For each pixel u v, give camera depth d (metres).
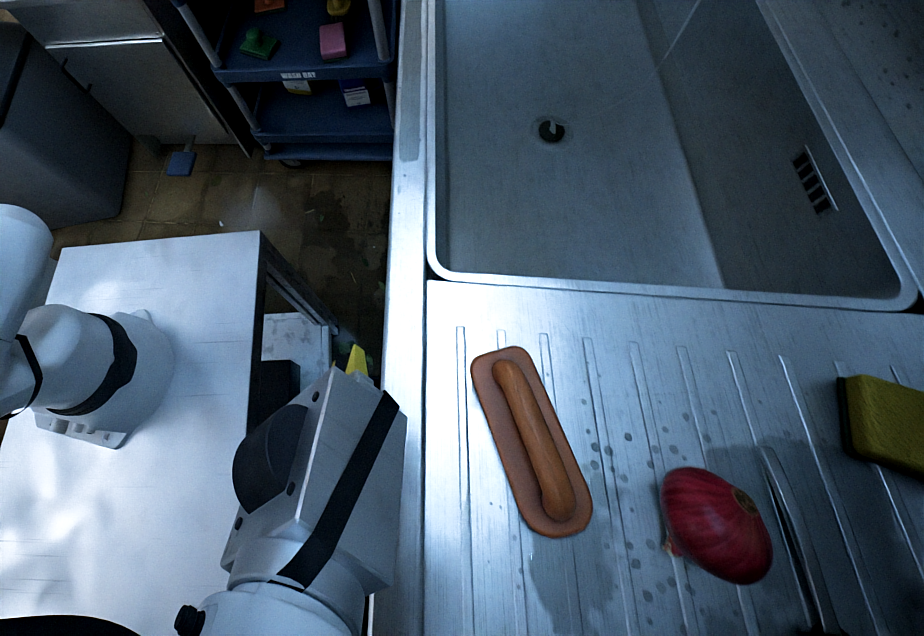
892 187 0.555
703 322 0.525
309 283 1.493
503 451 0.465
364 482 0.263
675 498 0.410
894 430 0.417
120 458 0.689
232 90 1.338
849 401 0.449
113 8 1.202
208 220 1.696
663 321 0.533
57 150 1.514
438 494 0.492
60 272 0.882
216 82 1.527
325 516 0.240
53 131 1.515
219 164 1.821
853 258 0.564
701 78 0.885
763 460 0.446
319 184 1.681
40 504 0.679
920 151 0.552
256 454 0.275
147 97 1.503
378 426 0.292
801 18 0.700
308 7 1.377
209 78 1.483
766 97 0.712
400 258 0.631
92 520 0.654
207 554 0.607
